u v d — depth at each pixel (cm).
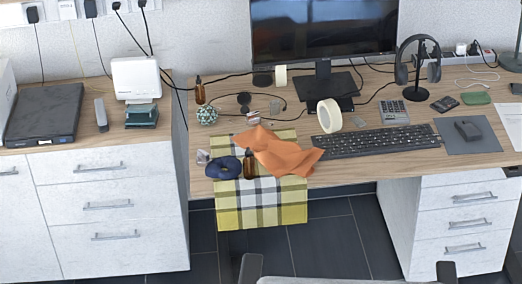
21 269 273.0
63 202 254.8
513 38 286.0
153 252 274.1
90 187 252.0
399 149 232.3
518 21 281.3
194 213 319.9
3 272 273.2
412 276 273.4
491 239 266.3
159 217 263.9
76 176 248.5
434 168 225.6
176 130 280.2
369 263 290.7
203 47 274.3
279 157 231.6
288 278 155.9
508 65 272.6
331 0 245.8
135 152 245.0
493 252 271.0
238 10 266.5
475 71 273.4
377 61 286.2
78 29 263.5
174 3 261.9
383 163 228.7
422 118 248.5
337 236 304.6
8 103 250.4
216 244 303.4
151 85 255.5
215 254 298.5
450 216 256.1
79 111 252.8
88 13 249.6
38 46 256.7
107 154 244.2
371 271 287.0
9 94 252.5
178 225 267.0
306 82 268.1
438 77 253.4
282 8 245.1
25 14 250.3
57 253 269.6
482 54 272.1
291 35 251.9
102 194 254.5
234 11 266.6
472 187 248.7
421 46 248.4
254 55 254.6
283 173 225.4
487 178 247.0
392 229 294.5
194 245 303.3
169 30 268.3
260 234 307.5
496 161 227.1
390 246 298.1
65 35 264.3
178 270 281.4
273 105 250.7
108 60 272.9
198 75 254.6
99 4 251.7
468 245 266.7
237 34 272.5
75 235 264.9
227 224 228.9
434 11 275.0
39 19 252.2
